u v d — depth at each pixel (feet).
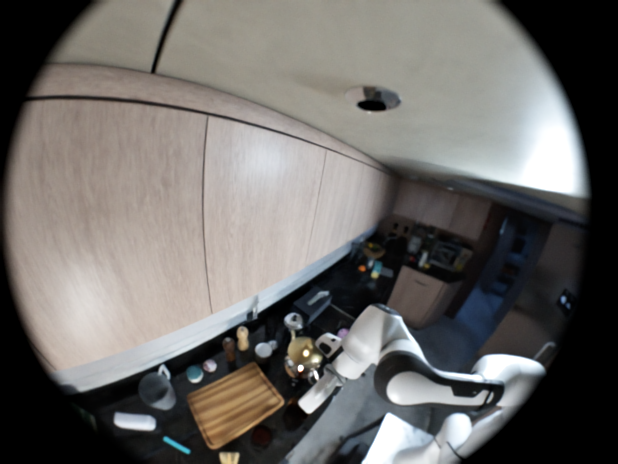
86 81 0.345
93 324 0.566
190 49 0.424
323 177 1.932
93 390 0.792
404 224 7.768
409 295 6.025
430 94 0.500
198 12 0.259
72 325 0.461
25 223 0.271
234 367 2.013
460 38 0.204
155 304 0.882
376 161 3.285
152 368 1.460
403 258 6.454
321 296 3.259
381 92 0.591
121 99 0.511
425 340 5.358
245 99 0.968
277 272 1.817
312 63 0.511
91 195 0.517
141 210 0.725
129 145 0.596
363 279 4.761
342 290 4.190
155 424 0.928
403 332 0.932
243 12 0.280
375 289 4.337
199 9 0.249
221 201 1.087
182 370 1.734
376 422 1.734
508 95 0.275
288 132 1.333
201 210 0.996
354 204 2.963
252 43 0.417
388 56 0.378
